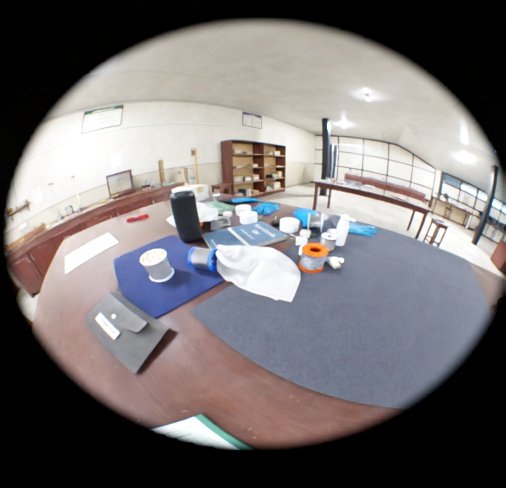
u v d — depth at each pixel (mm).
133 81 659
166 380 105
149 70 565
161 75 795
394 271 318
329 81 1220
